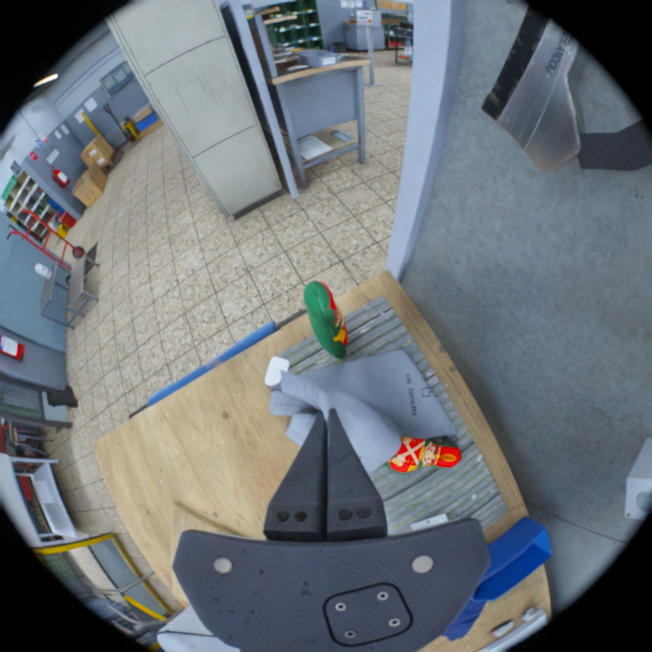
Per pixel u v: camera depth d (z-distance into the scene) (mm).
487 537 237
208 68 599
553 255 144
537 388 229
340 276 1367
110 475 330
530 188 132
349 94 1084
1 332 635
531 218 149
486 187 178
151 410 371
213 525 288
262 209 1603
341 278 1363
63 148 1573
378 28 2509
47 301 1129
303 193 1607
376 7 2047
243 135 1057
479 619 133
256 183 1408
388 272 402
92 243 1928
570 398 171
